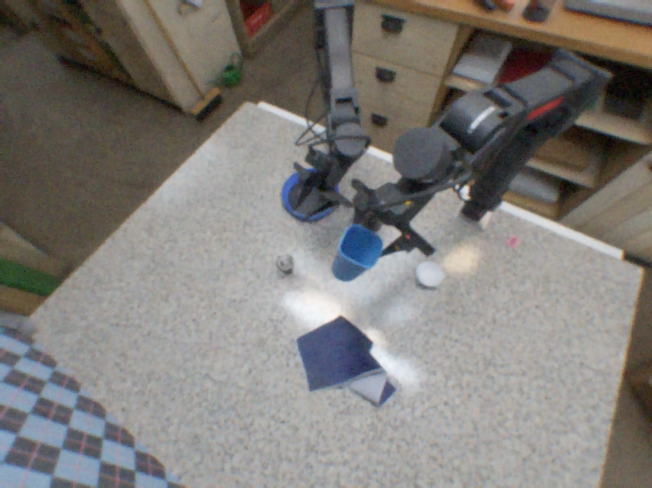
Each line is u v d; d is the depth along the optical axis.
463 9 1.002
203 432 0.672
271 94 2.244
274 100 2.213
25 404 0.558
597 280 0.766
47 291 1.275
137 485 0.549
